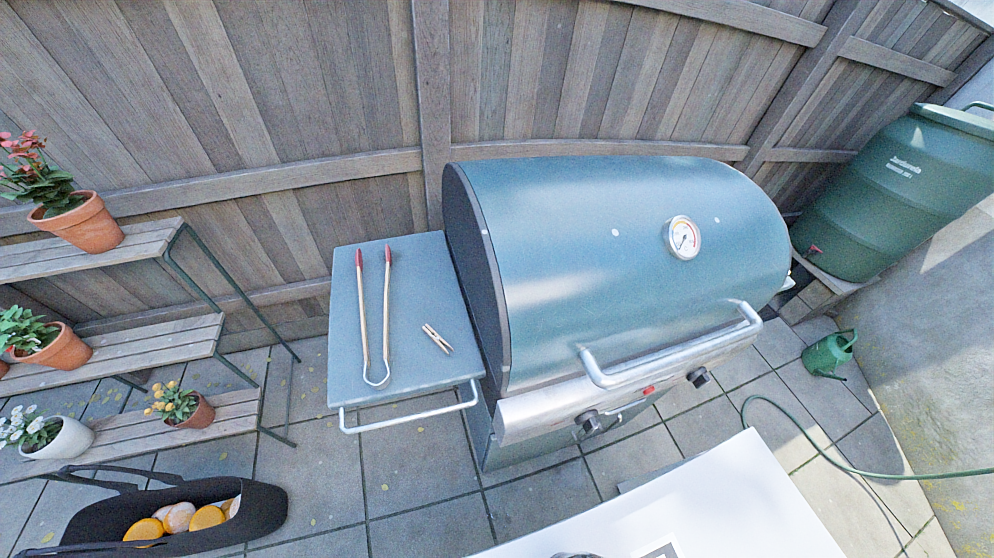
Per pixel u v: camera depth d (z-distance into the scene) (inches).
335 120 32.13
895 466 48.60
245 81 26.14
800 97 43.69
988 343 42.59
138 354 29.35
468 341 21.14
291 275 46.54
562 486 45.46
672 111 43.98
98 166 26.30
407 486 43.77
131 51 21.33
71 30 19.10
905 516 42.88
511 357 15.63
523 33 30.74
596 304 16.07
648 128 45.23
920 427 49.08
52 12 18.03
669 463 48.35
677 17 33.13
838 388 59.78
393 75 30.43
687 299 18.19
